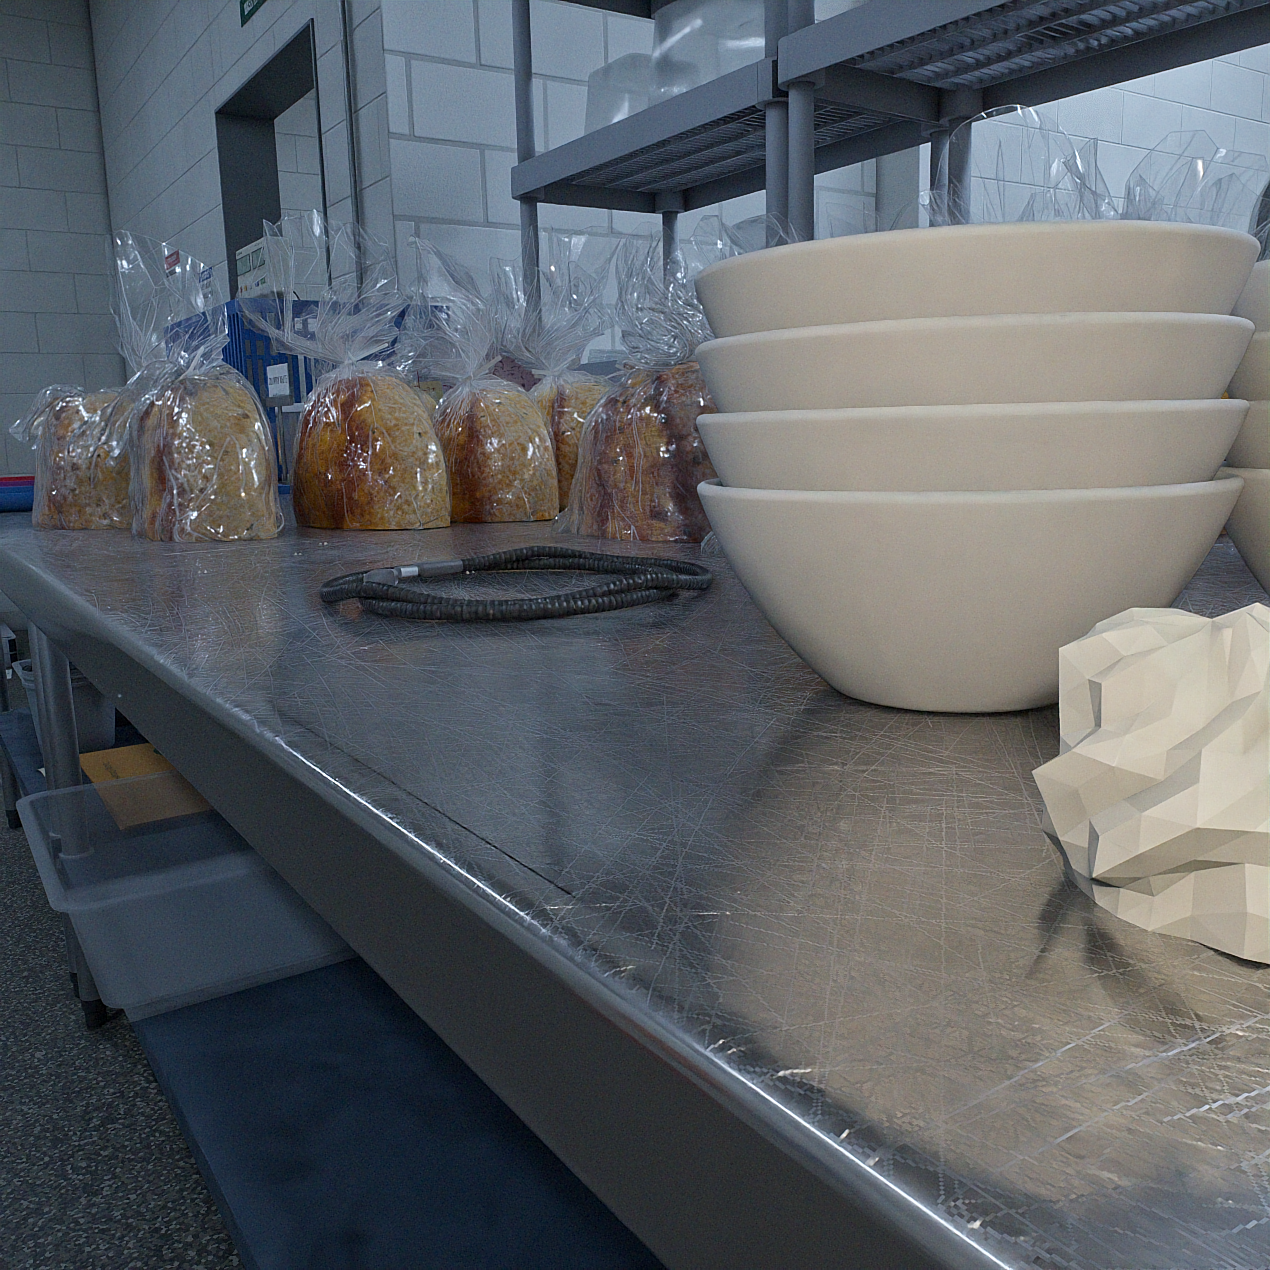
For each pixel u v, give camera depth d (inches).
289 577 25.87
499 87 122.67
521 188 98.16
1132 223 9.96
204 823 82.39
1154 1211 4.55
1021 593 10.83
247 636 18.31
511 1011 7.63
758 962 6.75
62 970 84.01
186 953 59.43
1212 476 11.66
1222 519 11.46
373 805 9.88
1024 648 11.32
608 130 86.36
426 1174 41.20
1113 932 7.03
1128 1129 5.08
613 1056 6.54
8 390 231.29
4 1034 75.10
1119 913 7.23
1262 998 6.19
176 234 193.34
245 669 15.70
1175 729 6.89
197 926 62.69
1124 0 60.29
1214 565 23.86
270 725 12.62
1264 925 6.49
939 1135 5.07
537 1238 37.79
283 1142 43.28
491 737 11.88
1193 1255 4.31
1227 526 14.42
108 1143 63.14
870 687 12.41
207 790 14.62
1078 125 174.98
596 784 10.22
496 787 10.21
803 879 7.97
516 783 10.31
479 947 7.95
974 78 74.79
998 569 10.68
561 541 32.60
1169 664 6.97
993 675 11.63
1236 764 6.59
